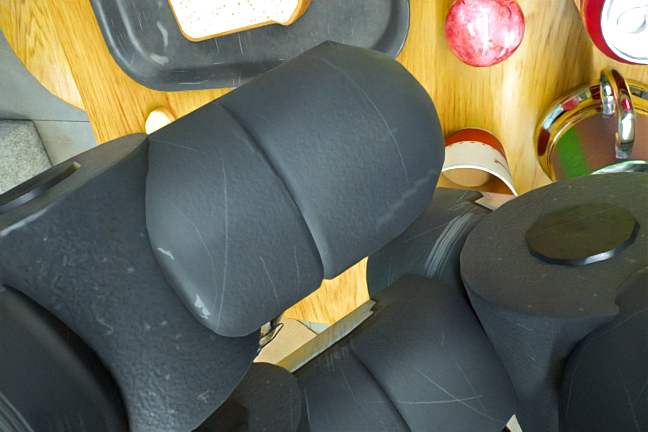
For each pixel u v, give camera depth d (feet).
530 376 0.173
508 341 0.171
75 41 1.687
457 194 0.252
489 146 1.371
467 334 0.187
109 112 1.809
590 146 1.158
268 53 1.518
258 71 1.517
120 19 1.571
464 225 0.216
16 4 2.792
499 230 0.200
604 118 1.215
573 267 0.166
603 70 1.121
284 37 1.479
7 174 5.801
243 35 1.509
